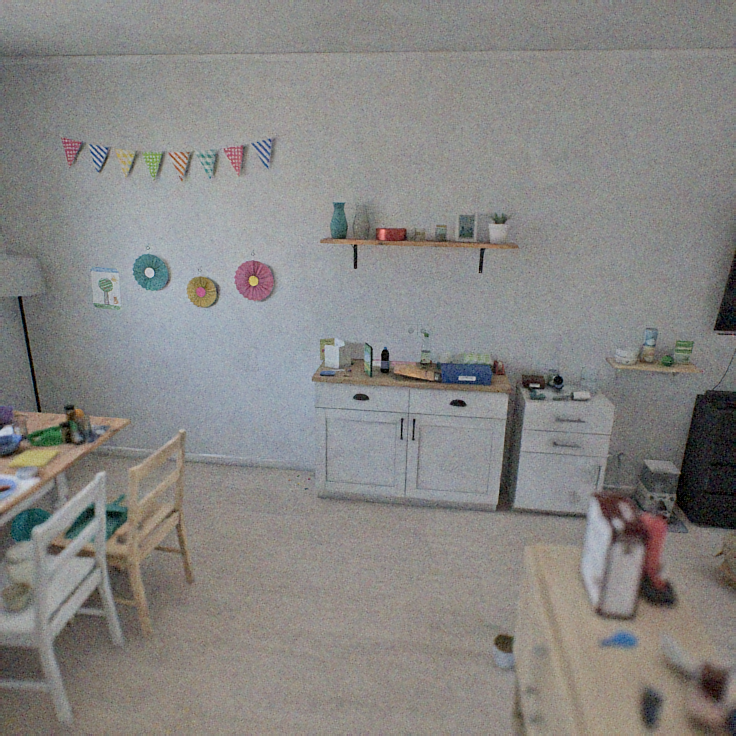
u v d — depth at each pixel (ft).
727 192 10.357
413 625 8.500
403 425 11.087
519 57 10.109
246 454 13.351
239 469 13.246
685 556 10.296
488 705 7.177
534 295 11.368
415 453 11.237
